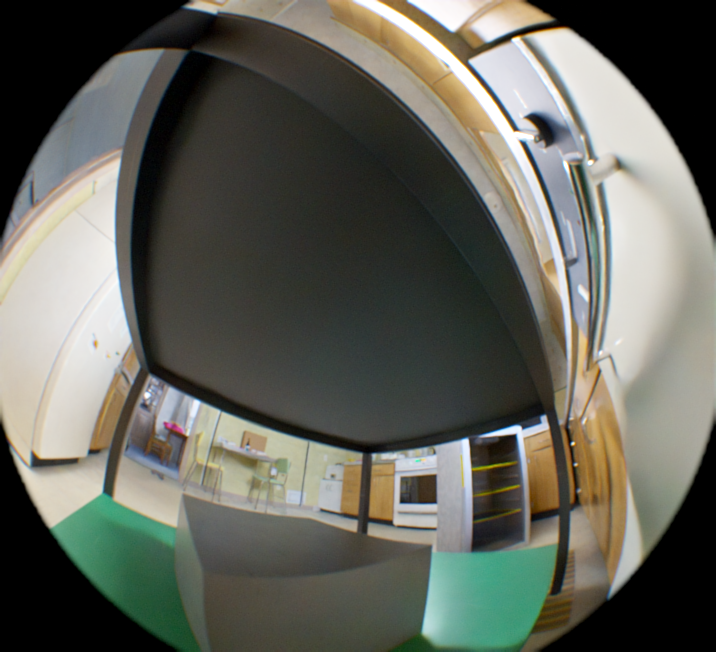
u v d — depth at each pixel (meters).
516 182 1.057
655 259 0.058
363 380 0.493
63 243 0.337
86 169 0.320
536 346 0.291
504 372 0.438
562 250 0.301
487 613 0.111
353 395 0.564
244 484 2.546
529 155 0.196
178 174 0.161
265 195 0.196
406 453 3.168
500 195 1.409
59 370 0.289
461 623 0.107
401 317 0.328
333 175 0.181
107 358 0.738
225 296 0.316
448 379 0.469
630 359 0.153
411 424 0.748
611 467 0.244
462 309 0.304
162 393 4.037
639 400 0.128
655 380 0.086
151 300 0.331
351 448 1.047
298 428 0.907
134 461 1.578
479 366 0.421
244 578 0.088
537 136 0.117
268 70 0.075
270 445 3.160
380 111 0.106
